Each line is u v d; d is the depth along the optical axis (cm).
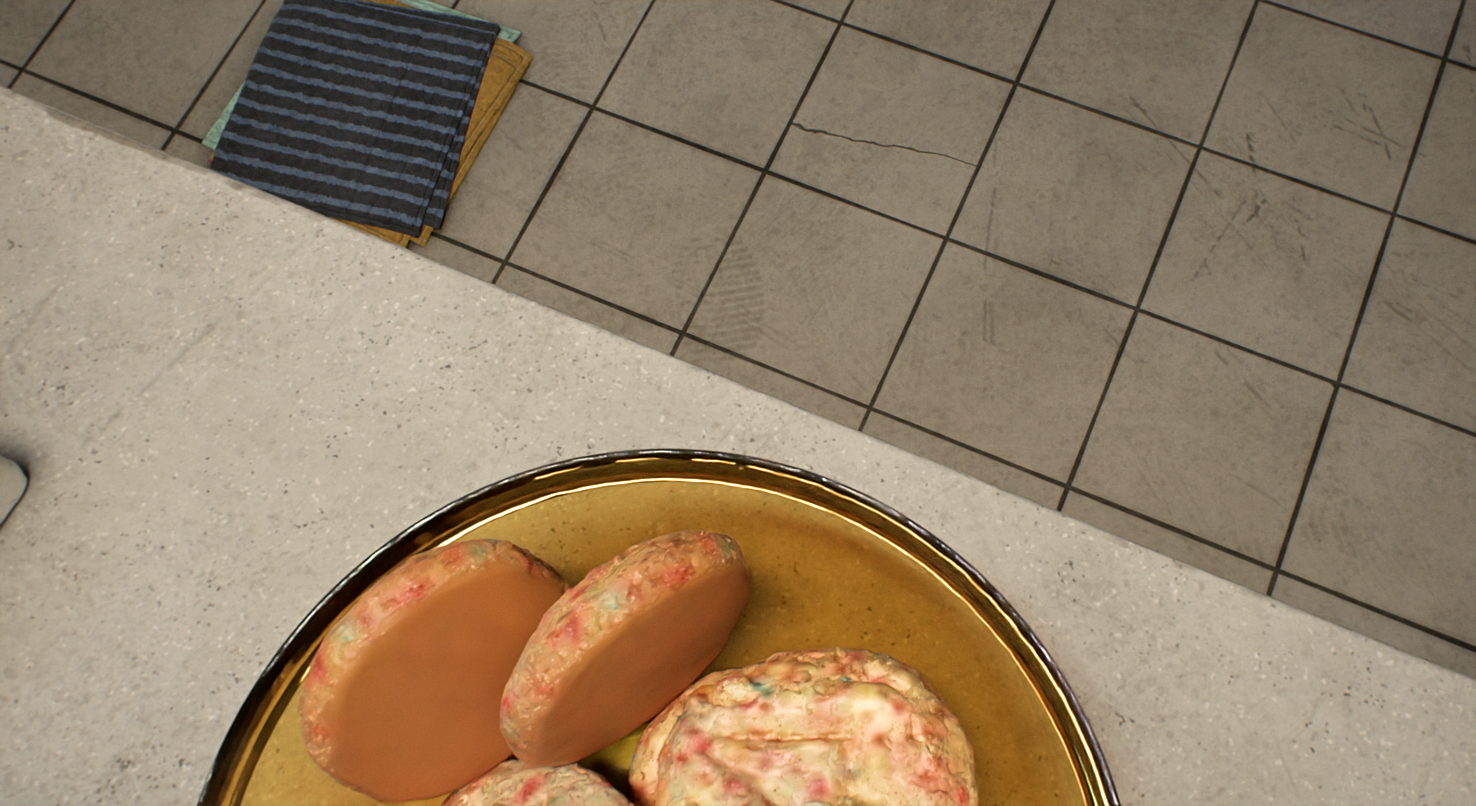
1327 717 40.1
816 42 143.6
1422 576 121.2
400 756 34.3
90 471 44.3
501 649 34.7
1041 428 127.5
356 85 140.7
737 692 35.1
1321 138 137.3
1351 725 39.9
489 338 45.4
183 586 42.8
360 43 142.6
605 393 44.6
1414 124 137.4
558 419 44.3
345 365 45.3
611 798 35.0
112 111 143.9
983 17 143.9
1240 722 40.1
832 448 43.6
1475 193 134.4
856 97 141.0
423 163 137.1
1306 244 133.2
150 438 44.6
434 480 43.7
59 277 46.8
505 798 35.6
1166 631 41.1
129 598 42.7
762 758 34.0
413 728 34.0
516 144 140.6
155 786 40.6
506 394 44.7
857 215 136.2
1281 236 133.6
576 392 44.6
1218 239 133.7
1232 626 41.1
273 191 137.7
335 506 43.5
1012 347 130.5
